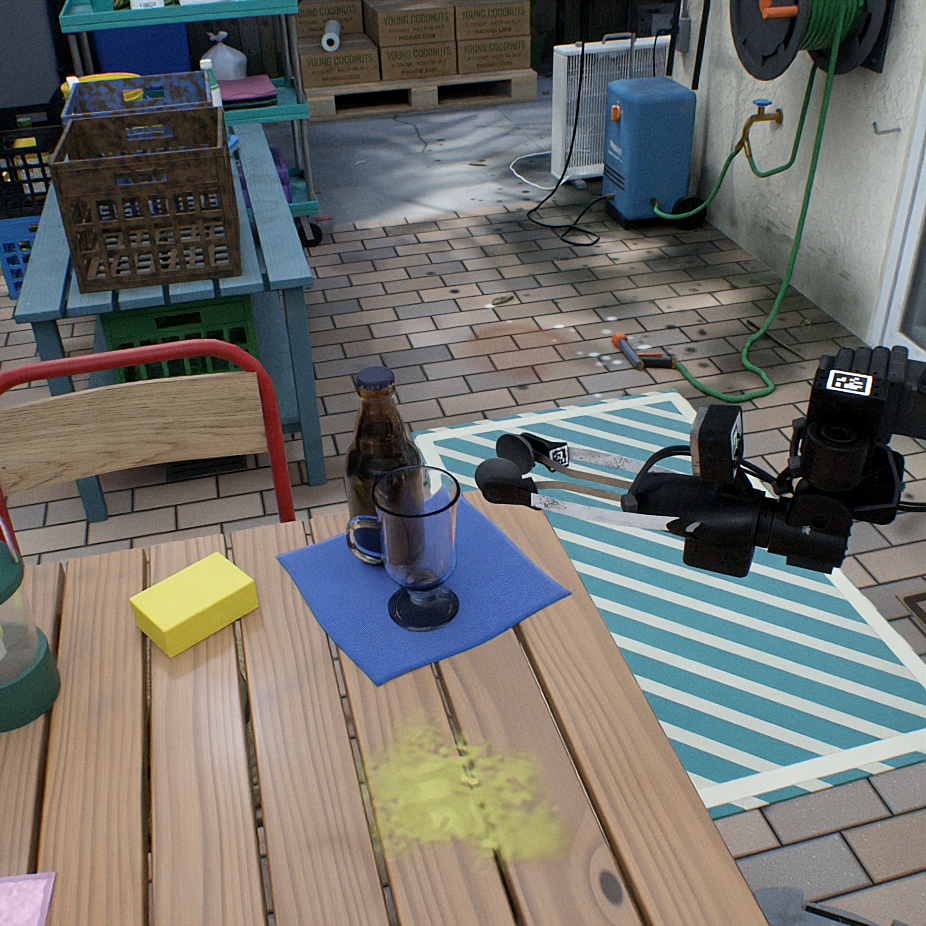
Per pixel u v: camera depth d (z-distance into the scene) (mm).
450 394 2787
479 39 5216
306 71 5092
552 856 744
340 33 5266
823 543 751
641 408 2688
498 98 5328
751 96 3367
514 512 1098
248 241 2267
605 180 3838
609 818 770
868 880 1524
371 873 736
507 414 2691
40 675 860
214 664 919
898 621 1994
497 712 862
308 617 968
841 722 1778
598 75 4034
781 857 1563
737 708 1813
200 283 2081
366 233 3811
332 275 3491
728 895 713
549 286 3364
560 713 861
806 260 3213
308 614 971
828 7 2551
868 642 1940
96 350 2659
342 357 2986
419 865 741
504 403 2739
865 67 2738
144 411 1279
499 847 755
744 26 2750
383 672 903
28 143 3269
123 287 2067
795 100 3118
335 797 793
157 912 713
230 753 833
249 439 1326
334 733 848
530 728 847
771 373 2838
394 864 742
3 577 800
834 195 3005
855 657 1909
